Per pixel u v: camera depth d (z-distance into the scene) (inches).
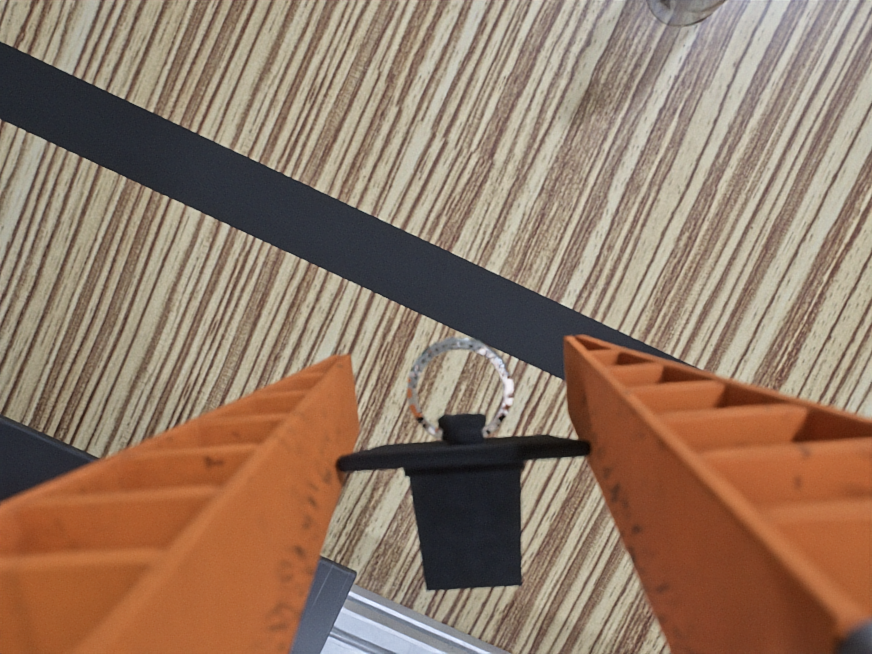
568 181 13.46
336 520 14.30
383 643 13.33
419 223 13.59
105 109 13.41
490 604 14.47
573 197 13.50
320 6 13.15
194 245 13.69
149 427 14.12
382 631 13.30
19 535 2.60
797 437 2.94
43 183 13.59
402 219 13.58
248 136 13.44
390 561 14.39
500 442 4.77
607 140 13.37
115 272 13.77
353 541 14.35
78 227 13.68
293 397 4.04
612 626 14.49
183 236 13.67
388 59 13.24
